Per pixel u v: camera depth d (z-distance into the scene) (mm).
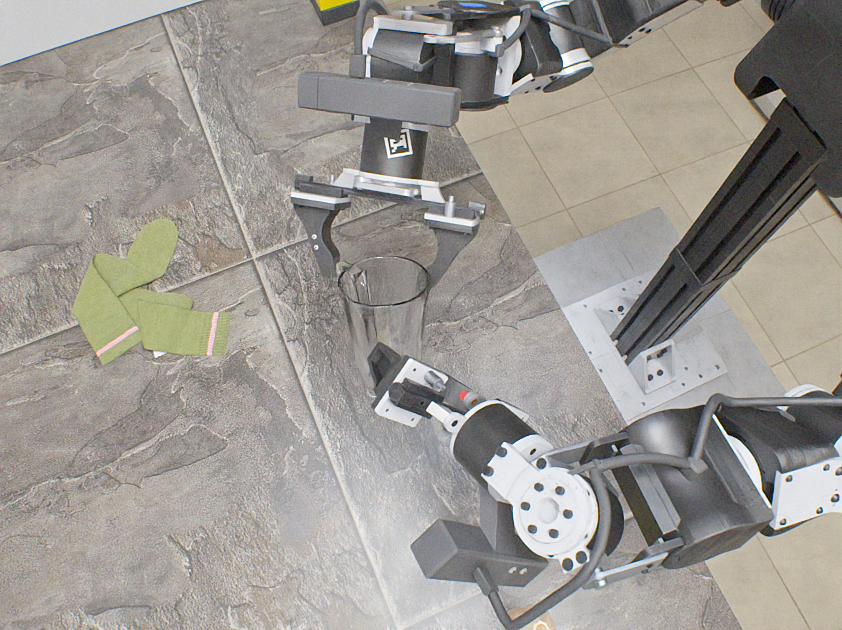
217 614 741
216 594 749
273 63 1063
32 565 760
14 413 833
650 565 410
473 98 610
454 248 575
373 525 780
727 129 1918
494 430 469
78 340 873
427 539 427
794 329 1667
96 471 804
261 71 1056
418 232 938
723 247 771
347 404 839
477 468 469
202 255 923
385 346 532
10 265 917
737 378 1124
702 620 738
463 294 900
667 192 1830
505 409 491
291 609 743
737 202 704
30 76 1054
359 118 571
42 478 801
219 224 943
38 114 1023
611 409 836
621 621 738
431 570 417
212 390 846
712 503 414
